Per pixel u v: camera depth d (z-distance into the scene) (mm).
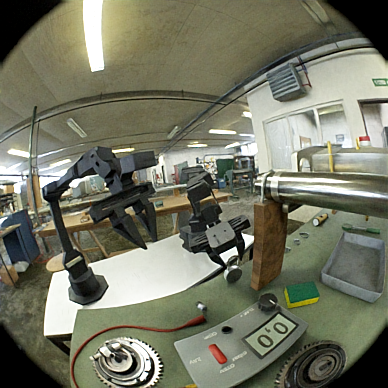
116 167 243
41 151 3671
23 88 628
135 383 62
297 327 122
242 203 4361
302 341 110
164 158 11294
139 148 9011
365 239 242
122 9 461
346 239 328
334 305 144
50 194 327
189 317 247
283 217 294
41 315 453
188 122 5516
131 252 764
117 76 1878
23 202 4376
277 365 83
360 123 885
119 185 238
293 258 378
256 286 294
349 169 153
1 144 1197
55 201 371
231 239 224
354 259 226
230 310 253
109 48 1103
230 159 9236
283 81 1613
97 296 378
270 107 2412
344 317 94
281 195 239
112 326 200
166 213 1451
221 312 252
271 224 276
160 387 69
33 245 1528
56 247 2077
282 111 2190
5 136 1149
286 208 243
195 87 2892
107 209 214
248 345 124
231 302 277
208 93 3263
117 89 2318
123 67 1681
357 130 978
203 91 3130
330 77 1012
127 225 225
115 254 1557
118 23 684
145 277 537
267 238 275
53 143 3587
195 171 565
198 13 782
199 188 314
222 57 1789
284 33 882
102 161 234
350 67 542
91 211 200
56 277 428
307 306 187
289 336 112
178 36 1233
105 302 365
